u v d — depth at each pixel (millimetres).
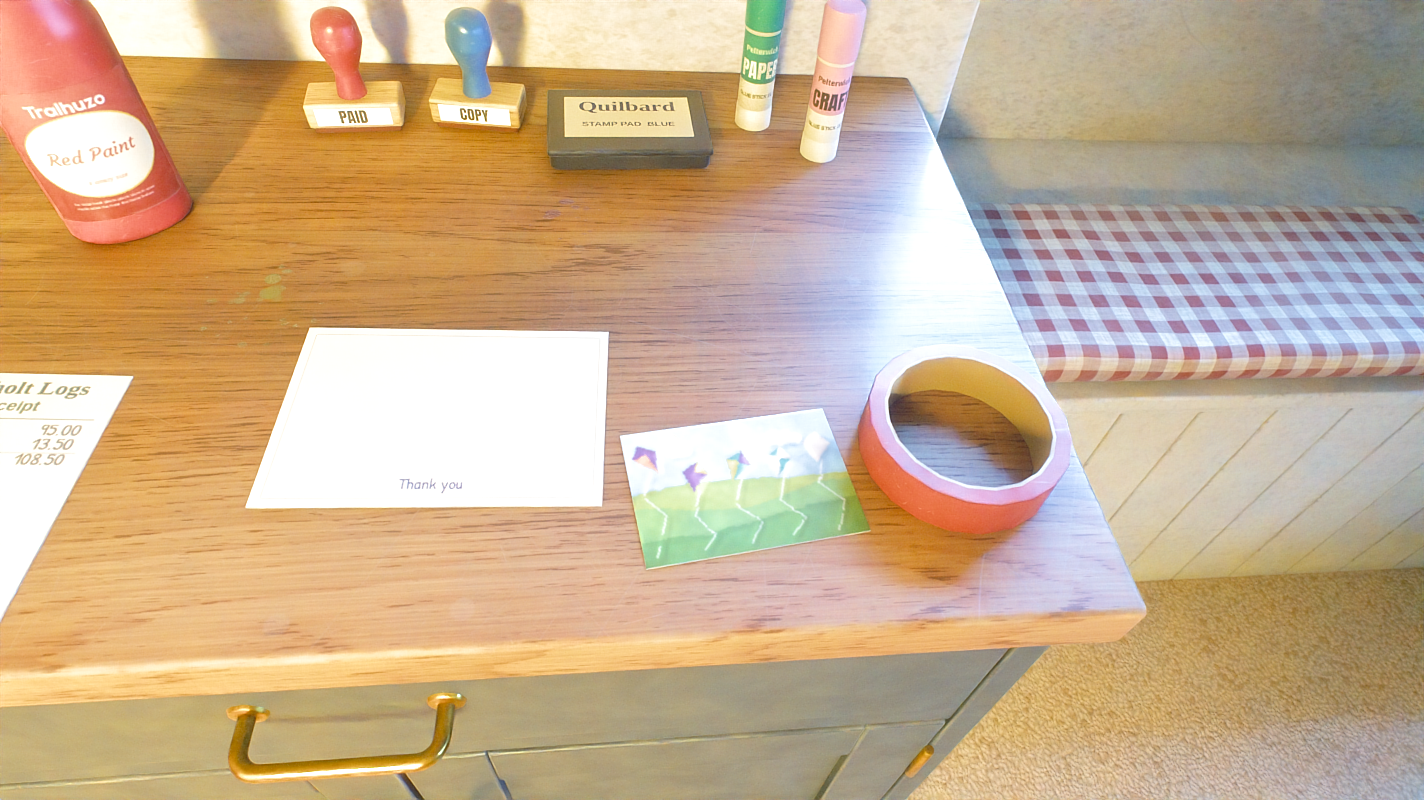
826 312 446
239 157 490
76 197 409
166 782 447
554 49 576
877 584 344
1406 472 1054
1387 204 1105
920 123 575
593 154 497
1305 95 1128
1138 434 929
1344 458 1012
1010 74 1063
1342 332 862
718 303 443
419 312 422
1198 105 1125
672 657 334
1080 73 1071
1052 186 1069
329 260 441
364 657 309
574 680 389
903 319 447
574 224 476
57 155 391
